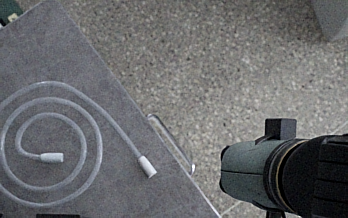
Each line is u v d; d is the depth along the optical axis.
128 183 1.194
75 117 1.219
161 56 2.143
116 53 2.150
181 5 2.171
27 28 1.252
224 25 2.154
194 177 2.072
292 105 2.101
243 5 2.164
